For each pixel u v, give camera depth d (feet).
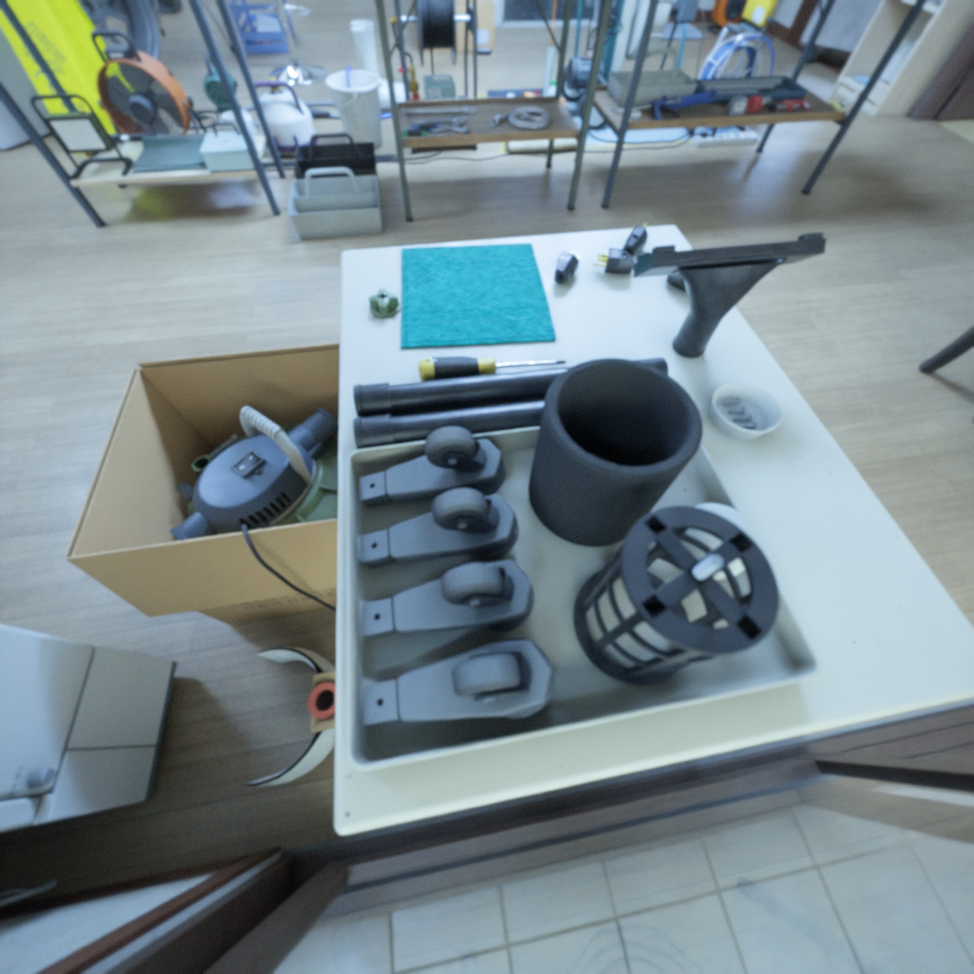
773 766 2.672
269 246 5.876
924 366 4.770
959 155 7.824
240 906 1.938
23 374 4.542
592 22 11.784
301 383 2.962
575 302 2.132
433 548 1.294
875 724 2.973
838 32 9.614
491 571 1.072
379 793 1.080
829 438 1.709
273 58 9.845
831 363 4.869
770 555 1.440
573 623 1.295
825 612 1.342
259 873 2.253
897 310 5.401
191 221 6.168
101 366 4.625
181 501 2.875
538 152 7.557
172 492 2.793
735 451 1.666
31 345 4.774
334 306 5.230
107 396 4.404
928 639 1.305
